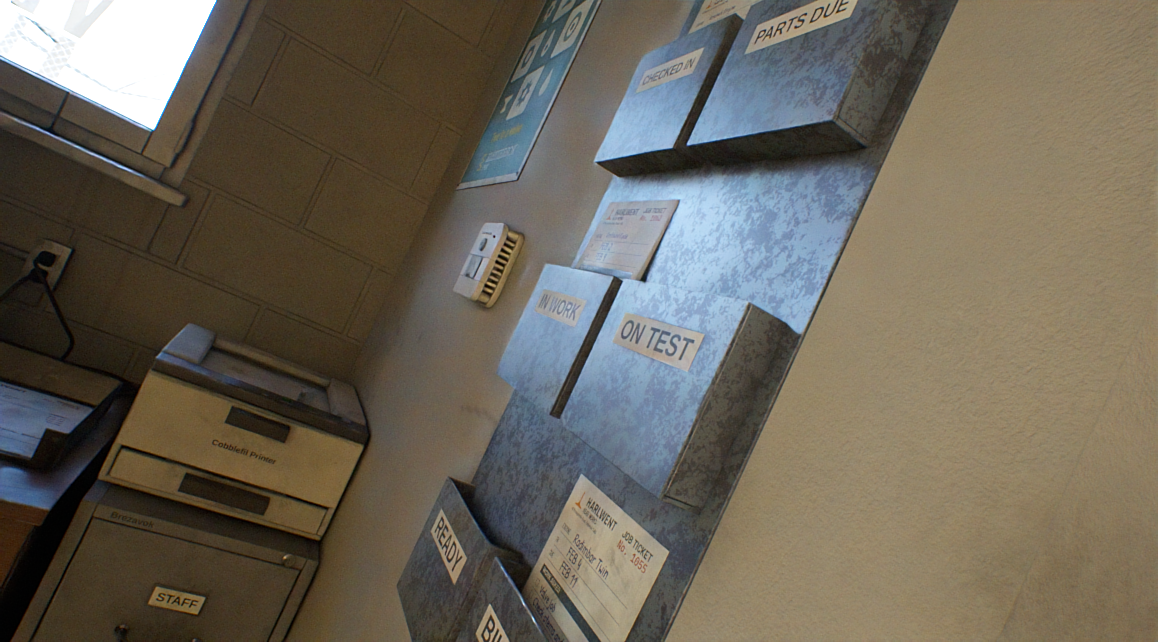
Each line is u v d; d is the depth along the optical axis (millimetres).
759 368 409
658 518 442
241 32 1579
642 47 846
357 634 867
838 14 438
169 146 1542
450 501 676
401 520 902
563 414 543
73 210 1459
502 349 835
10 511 892
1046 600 258
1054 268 288
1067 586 261
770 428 393
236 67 1534
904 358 334
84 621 1035
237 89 1539
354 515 1122
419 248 1609
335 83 1613
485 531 659
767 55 496
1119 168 283
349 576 1004
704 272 514
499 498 662
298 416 1167
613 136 701
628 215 668
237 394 1125
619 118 707
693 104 571
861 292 375
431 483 859
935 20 408
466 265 1010
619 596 440
